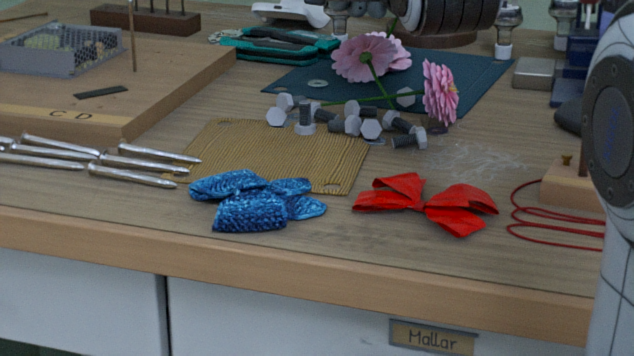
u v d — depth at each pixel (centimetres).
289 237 86.4
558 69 122.6
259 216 87.1
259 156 102.2
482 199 89.2
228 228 86.7
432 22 83.6
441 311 80.2
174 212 90.9
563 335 77.5
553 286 78.7
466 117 113.0
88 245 89.3
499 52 131.6
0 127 108.3
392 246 84.9
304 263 82.8
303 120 107.2
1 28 147.2
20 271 97.5
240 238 86.3
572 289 78.3
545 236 86.5
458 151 103.9
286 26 147.8
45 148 102.1
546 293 77.8
